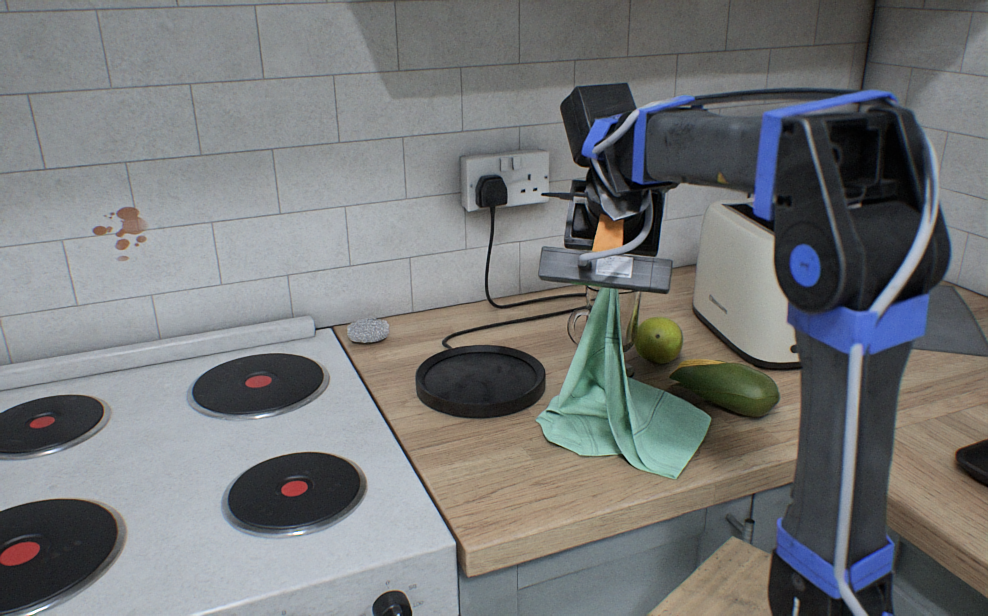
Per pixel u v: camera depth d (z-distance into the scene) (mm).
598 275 771
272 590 776
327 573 796
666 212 1526
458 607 873
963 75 1398
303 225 1266
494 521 870
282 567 805
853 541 530
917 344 1253
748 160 564
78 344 1199
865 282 485
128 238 1173
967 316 1349
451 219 1360
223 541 843
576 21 1319
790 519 583
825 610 562
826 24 1512
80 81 1079
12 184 1092
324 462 961
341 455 988
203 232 1211
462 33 1254
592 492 916
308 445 1010
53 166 1103
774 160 515
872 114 514
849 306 497
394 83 1241
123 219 1161
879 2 1530
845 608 570
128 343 1227
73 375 1179
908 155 508
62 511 880
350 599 810
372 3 1187
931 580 929
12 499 915
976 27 1362
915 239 495
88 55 1072
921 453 979
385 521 870
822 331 514
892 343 501
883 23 1529
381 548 829
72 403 1099
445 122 1295
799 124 491
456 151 1320
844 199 484
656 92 1424
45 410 1083
